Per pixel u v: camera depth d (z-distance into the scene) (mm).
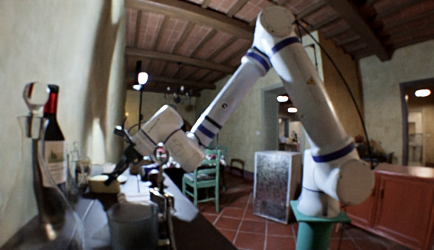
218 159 2283
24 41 266
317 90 503
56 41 424
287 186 1848
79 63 687
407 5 1398
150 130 579
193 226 370
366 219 1234
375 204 1172
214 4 2156
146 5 1858
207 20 2232
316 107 505
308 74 509
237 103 722
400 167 1203
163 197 272
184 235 329
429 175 823
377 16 1792
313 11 2011
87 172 577
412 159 5086
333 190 472
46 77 401
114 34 1566
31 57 307
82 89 787
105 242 268
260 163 2119
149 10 1960
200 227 367
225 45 3233
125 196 496
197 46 3417
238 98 711
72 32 535
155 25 2625
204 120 716
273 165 1992
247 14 2349
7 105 242
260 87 3900
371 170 442
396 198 1009
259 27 543
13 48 234
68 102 607
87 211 380
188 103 7595
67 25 477
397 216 972
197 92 7392
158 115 606
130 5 1822
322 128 503
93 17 759
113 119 2369
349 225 1607
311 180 663
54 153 285
